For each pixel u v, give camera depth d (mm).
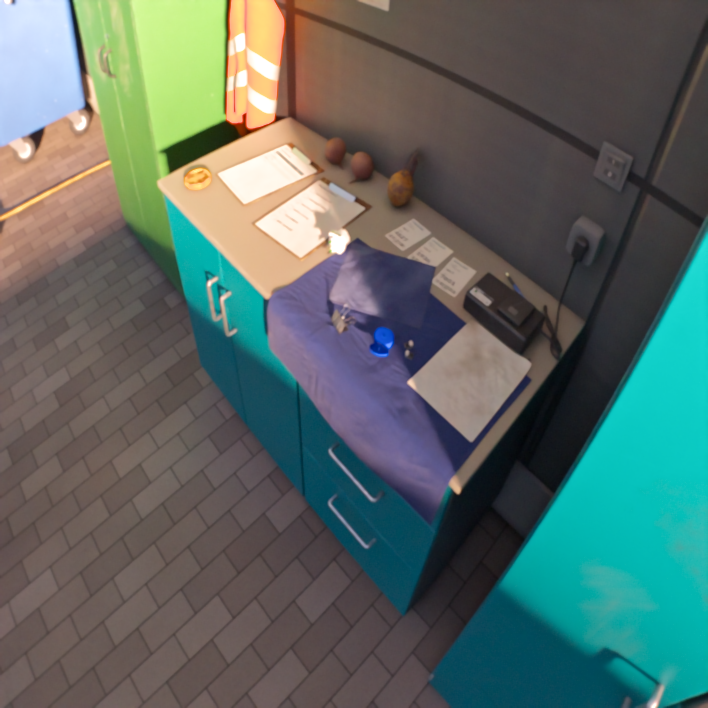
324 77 1652
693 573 512
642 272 1084
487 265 1390
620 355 1230
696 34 778
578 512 634
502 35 1095
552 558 720
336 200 1538
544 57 1041
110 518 1837
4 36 2832
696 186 898
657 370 457
